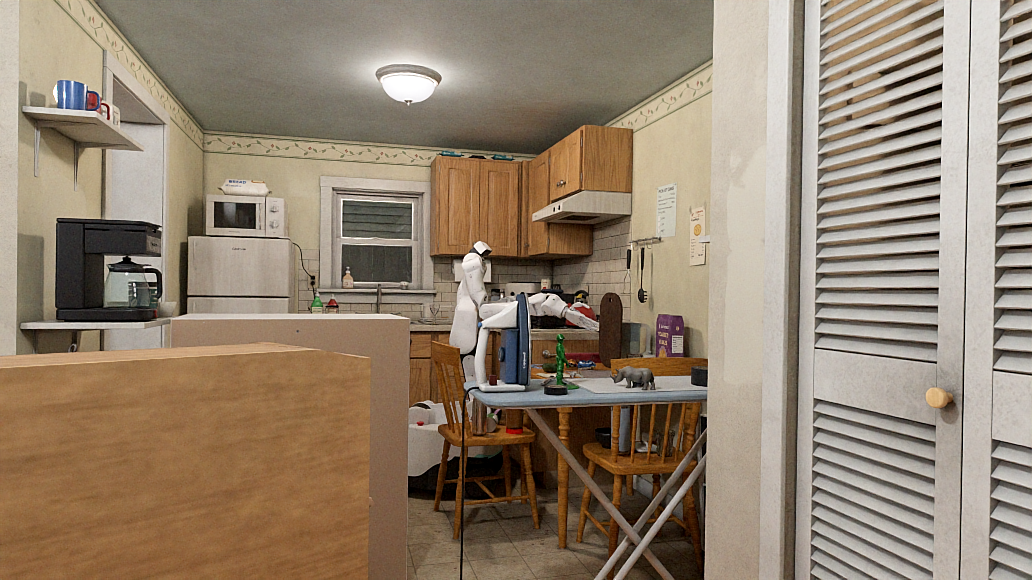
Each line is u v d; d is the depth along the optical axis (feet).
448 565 8.783
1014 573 3.059
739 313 4.973
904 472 3.668
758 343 4.744
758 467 4.728
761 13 4.758
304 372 4.144
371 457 7.825
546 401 5.292
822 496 4.250
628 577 8.493
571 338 12.374
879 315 3.812
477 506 11.207
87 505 3.298
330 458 4.287
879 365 3.778
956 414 3.301
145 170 11.526
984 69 3.180
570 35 9.189
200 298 12.918
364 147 16.000
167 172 11.723
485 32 9.126
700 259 10.233
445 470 10.867
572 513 10.922
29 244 6.643
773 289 4.510
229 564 3.820
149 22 8.948
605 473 12.607
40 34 6.828
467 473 11.554
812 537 4.310
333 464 4.304
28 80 6.578
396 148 16.208
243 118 13.943
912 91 3.585
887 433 3.783
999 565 3.134
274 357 3.999
